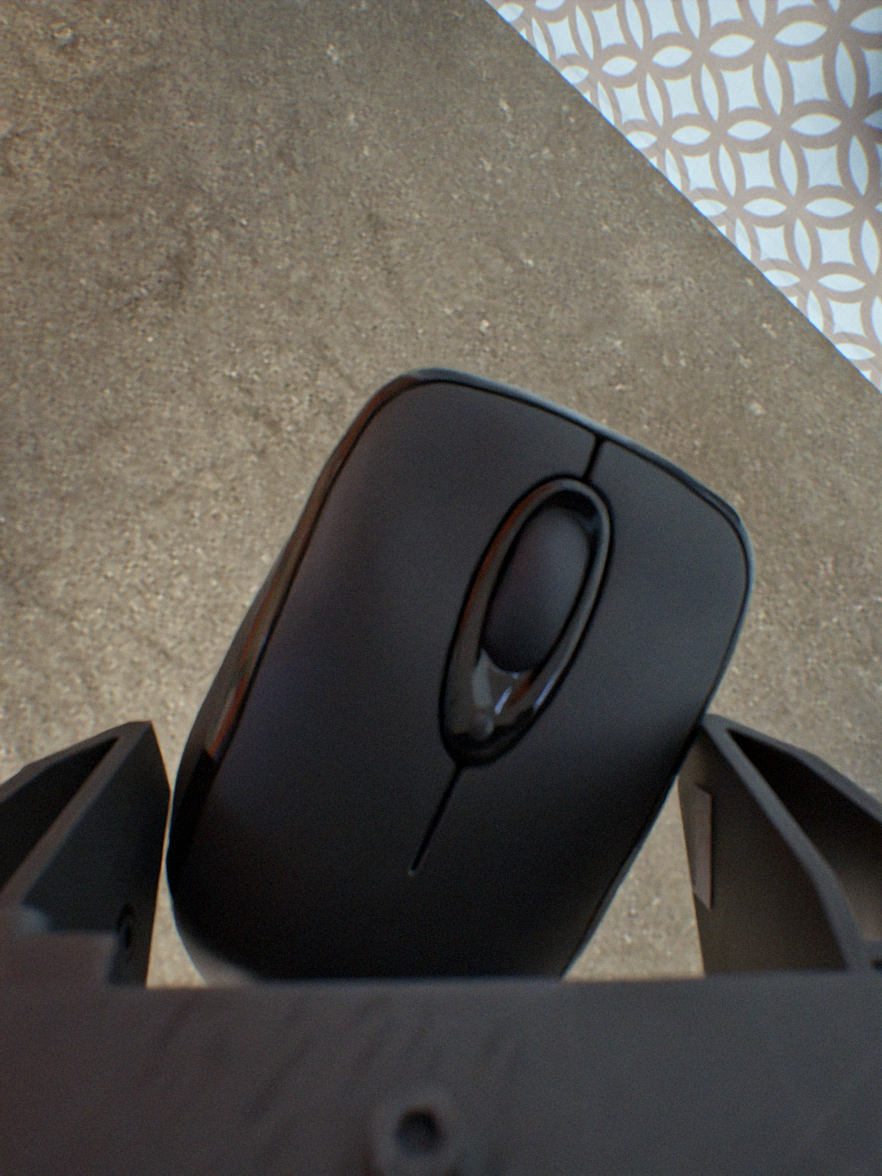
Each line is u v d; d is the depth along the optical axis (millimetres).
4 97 425
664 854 356
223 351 398
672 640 109
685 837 125
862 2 322
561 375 412
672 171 445
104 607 361
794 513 404
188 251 411
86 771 112
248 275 410
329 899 102
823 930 81
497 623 102
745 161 407
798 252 415
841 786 104
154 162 423
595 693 105
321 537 106
